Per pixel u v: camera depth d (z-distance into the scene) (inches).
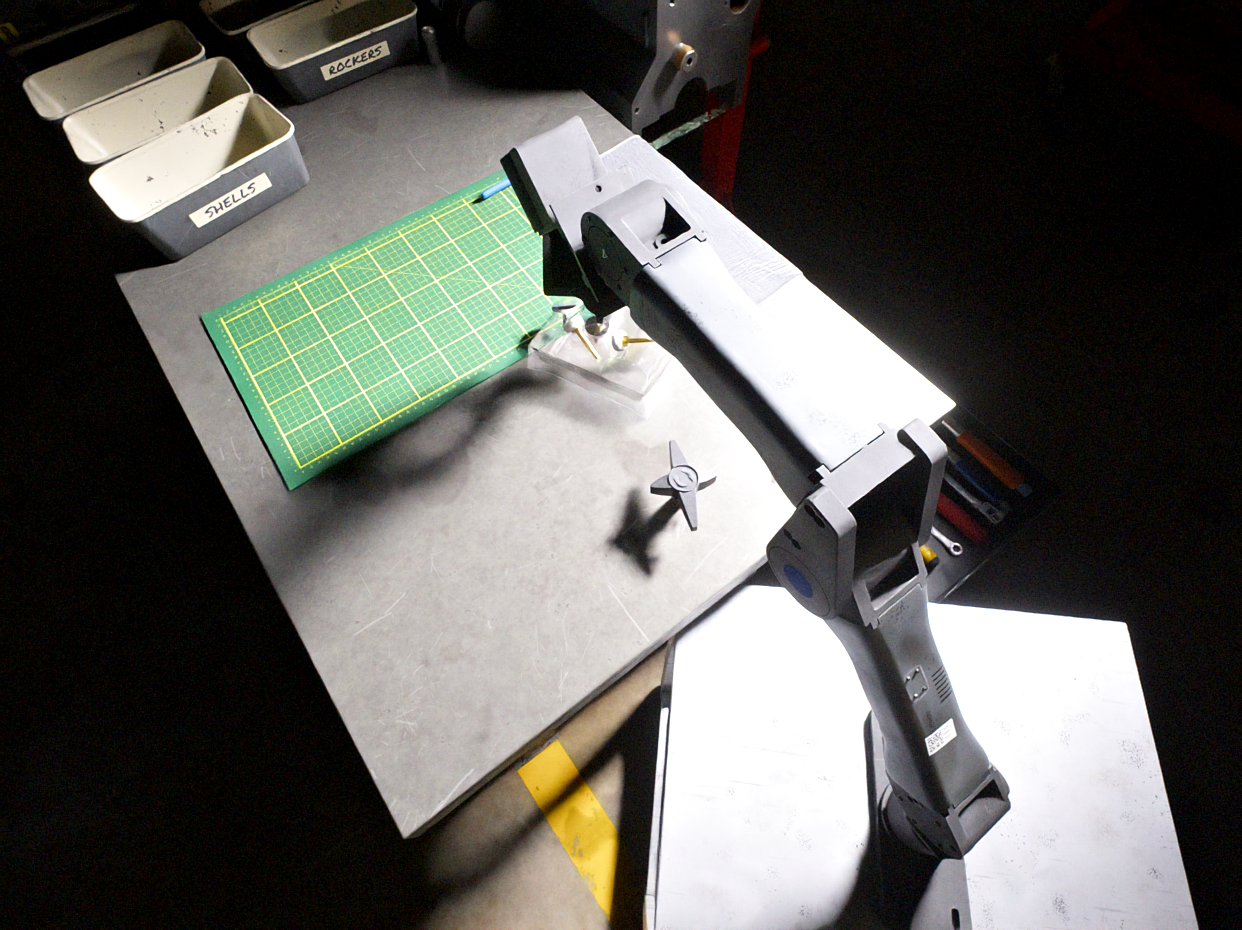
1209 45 81.01
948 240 76.97
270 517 27.37
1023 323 71.14
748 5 39.24
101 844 51.28
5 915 49.33
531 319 31.59
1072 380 67.63
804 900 23.16
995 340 70.24
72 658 58.01
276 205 35.95
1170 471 62.62
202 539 62.80
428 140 38.00
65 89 38.79
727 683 26.59
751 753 25.38
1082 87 88.73
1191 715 52.84
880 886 23.08
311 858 50.36
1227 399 65.99
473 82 40.34
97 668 57.53
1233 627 55.86
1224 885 47.62
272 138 37.04
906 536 15.97
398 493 27.68
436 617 25.21
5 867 50.78
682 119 88.51
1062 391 67.07
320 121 39.12
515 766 52.67
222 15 41.75
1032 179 81.09
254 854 50.61
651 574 25.70
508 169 18.92
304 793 52.44
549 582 25.69
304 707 55.45
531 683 23.97
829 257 76.40
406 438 28.90
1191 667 54.51
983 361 69.07
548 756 53.05
